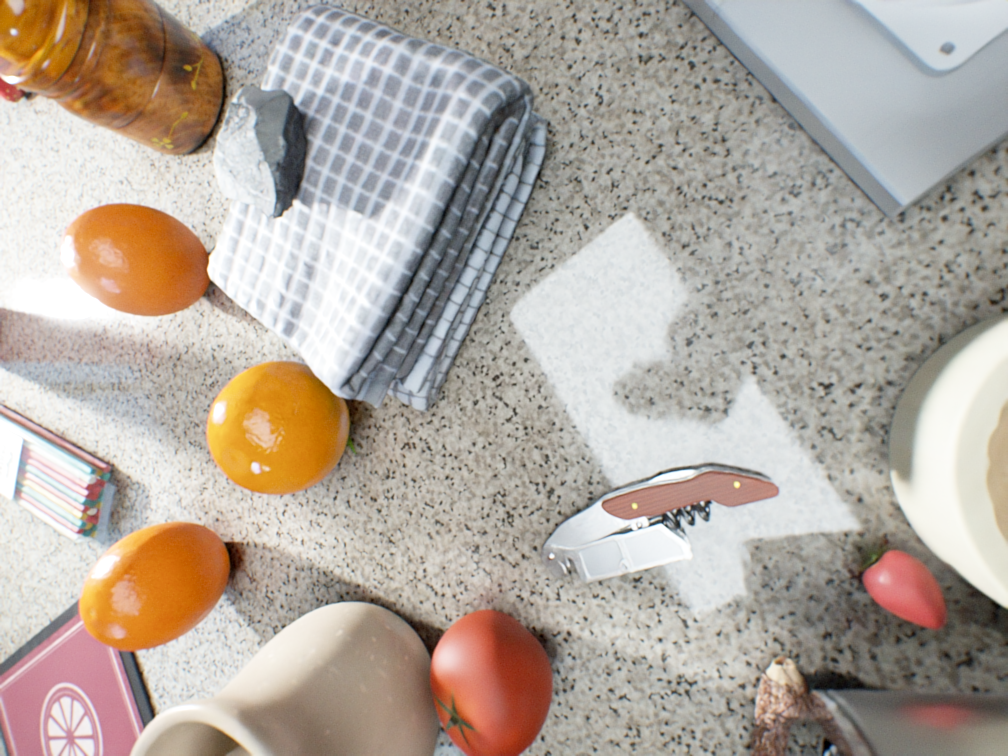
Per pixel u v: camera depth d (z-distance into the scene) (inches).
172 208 14.21
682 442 8.97
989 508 6.01
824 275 8.20
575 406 9.71
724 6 8.28
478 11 10.70
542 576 9.89
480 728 7.87
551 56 10.06
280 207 8.53
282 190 8.56
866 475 7.93
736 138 8.75
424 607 10.87
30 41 10.04
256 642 12.66
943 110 7.16
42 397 16.38
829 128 7.72
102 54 10.72
